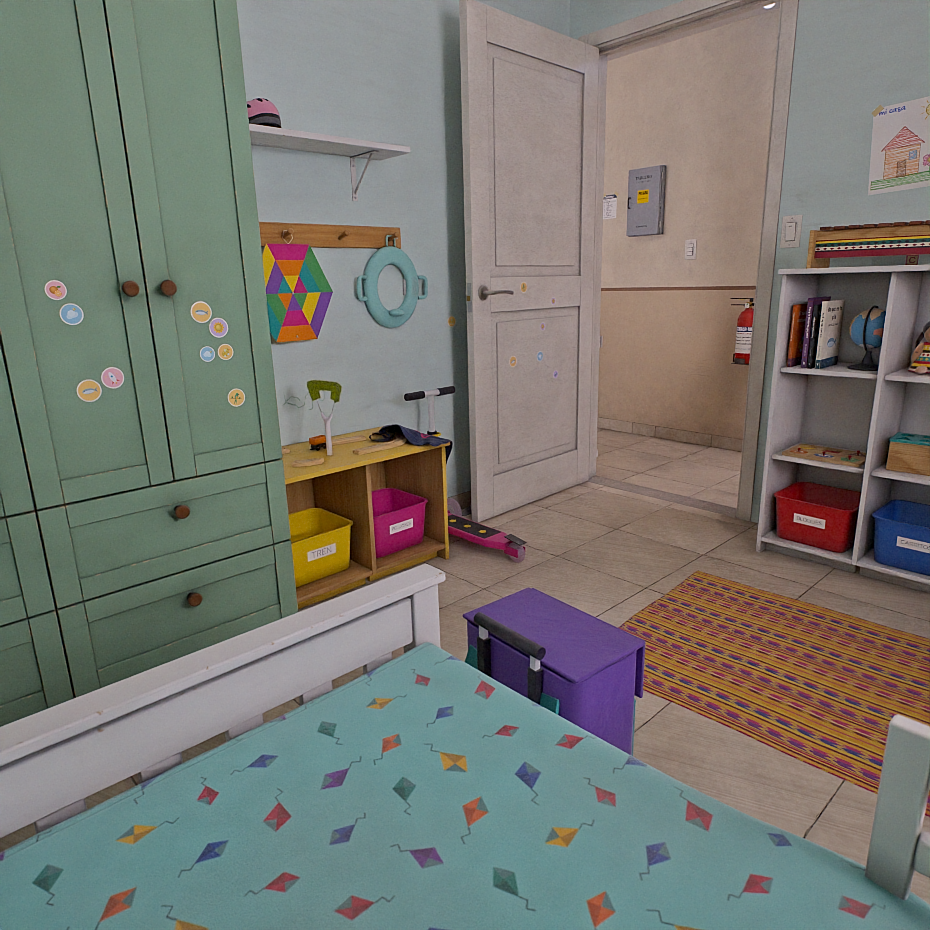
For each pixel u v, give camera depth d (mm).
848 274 2417
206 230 1606
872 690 1704
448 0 2603
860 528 2283
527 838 765
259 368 1752
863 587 2265
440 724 967
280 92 2217
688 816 788
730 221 3814
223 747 930
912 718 1594
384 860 741
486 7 2486
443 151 2714
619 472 3678
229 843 769
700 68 3769
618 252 4390
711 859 730
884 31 2217
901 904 694
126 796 845
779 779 1415
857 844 1249
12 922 680
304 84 2268
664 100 3960
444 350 2904
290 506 2494
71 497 1501
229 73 1572
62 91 1363
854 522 2367
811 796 1367
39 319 1405
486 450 2903
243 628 1855
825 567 2426
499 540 2561
